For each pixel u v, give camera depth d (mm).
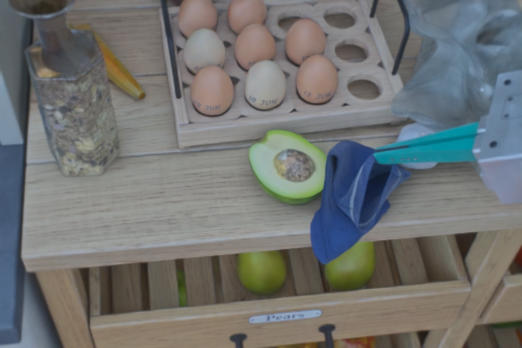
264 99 795
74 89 695
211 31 814
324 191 758
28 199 783
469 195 810
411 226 792
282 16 908
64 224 768
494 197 810
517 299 993
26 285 822
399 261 1078
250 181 808
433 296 954
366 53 914
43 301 914
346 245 765
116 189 795
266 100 795
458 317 1034
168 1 963
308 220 783
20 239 810
